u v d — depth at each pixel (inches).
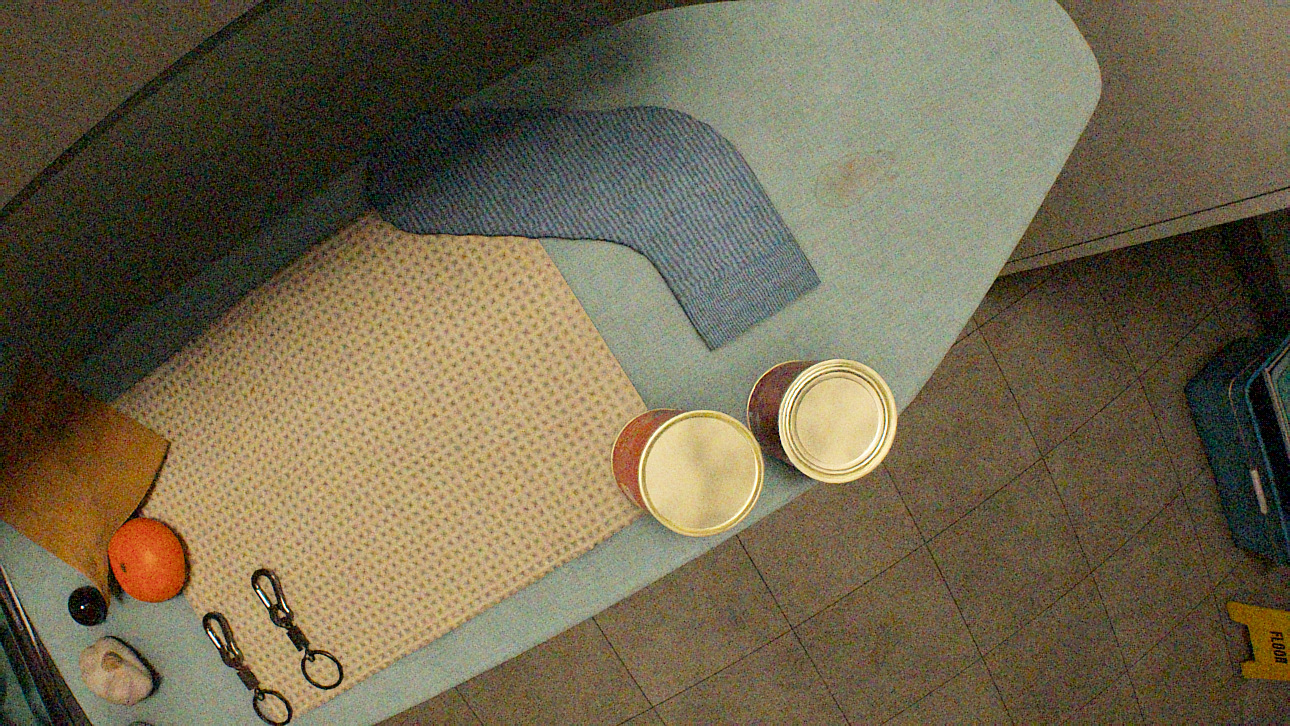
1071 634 56.80
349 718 22.39
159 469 22.58
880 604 56.88
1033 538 57.08
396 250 22.84
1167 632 56.78
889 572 56.97
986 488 57.21
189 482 22.52
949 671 56.69
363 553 22.54
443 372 22.73
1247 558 57.02
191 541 22.51
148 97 17.61
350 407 22.68
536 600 22.57
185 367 22.64
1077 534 57.10
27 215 18.14
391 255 22.83
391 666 22.47
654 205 22.78
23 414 22.63
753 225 22.77
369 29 21.55
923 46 23.20
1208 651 56.70
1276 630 50.63
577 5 27.92
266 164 25.68
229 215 27.53
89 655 20.75
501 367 22.74
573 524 22.30
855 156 23.05
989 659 56.72
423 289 22.81
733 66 23.13
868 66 23.16
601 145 22.83
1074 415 57.44
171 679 22.38
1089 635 56.79
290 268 22.79
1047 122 23.14
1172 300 57.81
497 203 22.71
